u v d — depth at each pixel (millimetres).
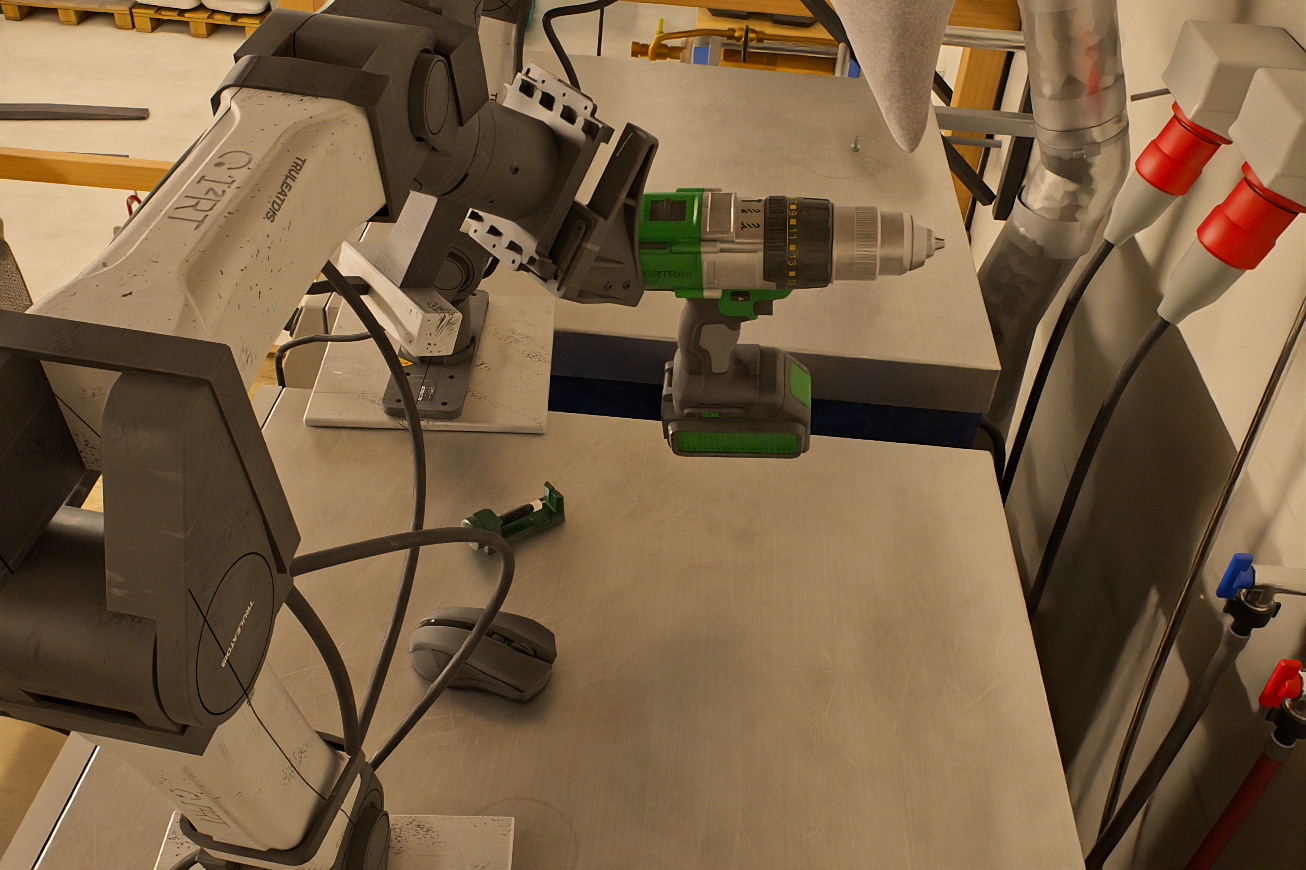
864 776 823
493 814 784
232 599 396
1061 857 784
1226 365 1299
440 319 632
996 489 1064
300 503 999
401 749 818
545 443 1077
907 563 986
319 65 486
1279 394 1179
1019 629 936
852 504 1038
